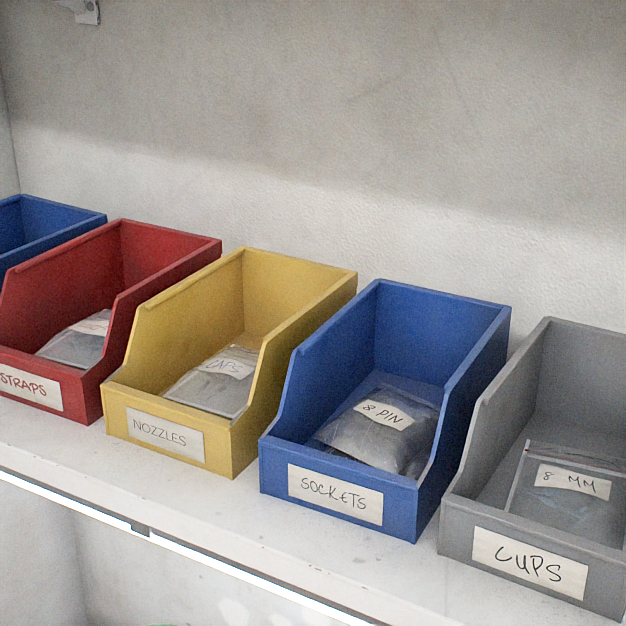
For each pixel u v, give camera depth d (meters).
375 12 0.603
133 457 0.558
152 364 0.603
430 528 0.503
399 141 0.632
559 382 0.587
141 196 0.770
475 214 0.626
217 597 0.940
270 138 0.683
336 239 0.691
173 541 0.535
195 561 0.934
